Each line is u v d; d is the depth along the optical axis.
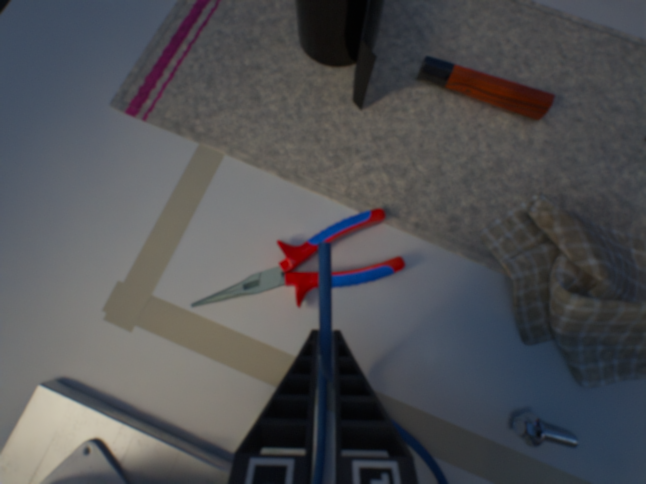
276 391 0.155
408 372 0.274
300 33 0.324
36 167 0.318
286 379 0.162
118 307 0.287
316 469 0.251
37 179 0.315
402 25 0.349
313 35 0.307
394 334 0.281
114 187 0.313
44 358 0.278
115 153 0.321
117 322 0.284
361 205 0.303
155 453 0.247
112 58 0.346
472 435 0.263
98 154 0.321
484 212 0.301
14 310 0.287
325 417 0.260
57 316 0.286
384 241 0.300
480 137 0.319
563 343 0.267
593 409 0.267
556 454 0.259
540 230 0.294
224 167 0.317
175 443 0.252
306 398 0.151
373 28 0.307
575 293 0.267
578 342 0.263
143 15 0.359
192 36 0.347
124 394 0.271
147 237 0.302
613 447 0.260
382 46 0.343
